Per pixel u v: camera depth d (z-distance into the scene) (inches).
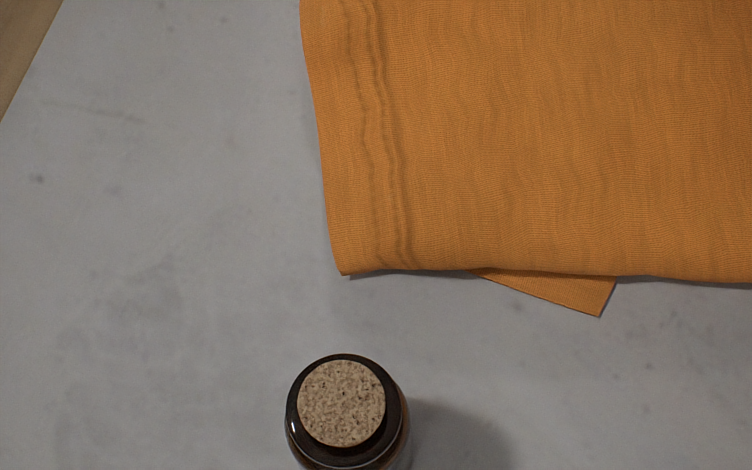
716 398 17.39
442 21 17.83
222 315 17.73
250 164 18.10
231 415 17.49
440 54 17.82
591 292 17.59
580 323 17.60
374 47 17.92
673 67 17.65
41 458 17.45
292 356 17.61
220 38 18.44
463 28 17.81
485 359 17.55
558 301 17.57
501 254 17.30
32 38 18.53
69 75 18.39
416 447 17.36
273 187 18.04
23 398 17.59
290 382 17.55
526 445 17.33
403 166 17.62
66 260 17.92
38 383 17.63
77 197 18.07
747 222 17.34
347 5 17.95
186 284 17.82
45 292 17.85
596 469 17.26
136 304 17.79
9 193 18.11
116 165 18.14
